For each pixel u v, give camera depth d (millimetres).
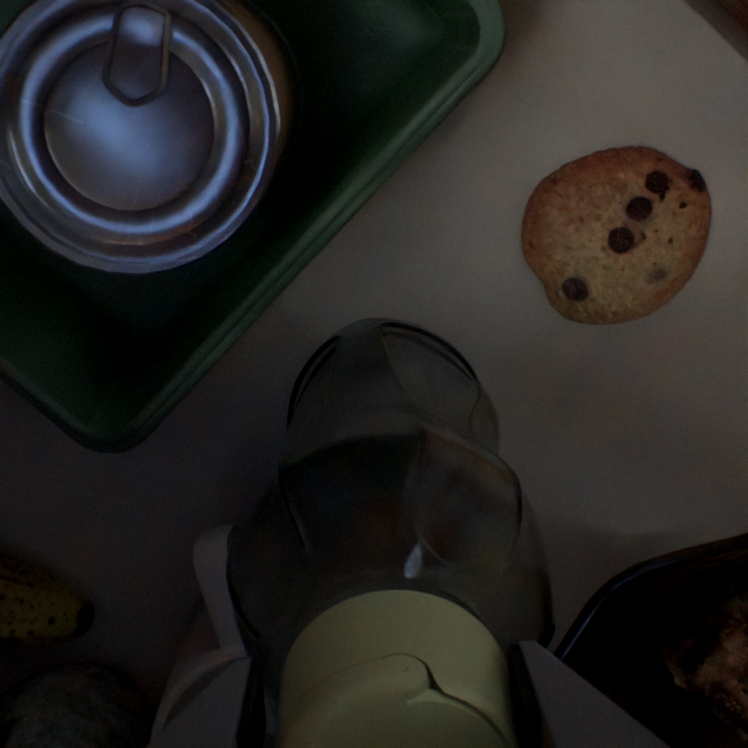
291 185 420
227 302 372
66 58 306
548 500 459
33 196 315
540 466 455
